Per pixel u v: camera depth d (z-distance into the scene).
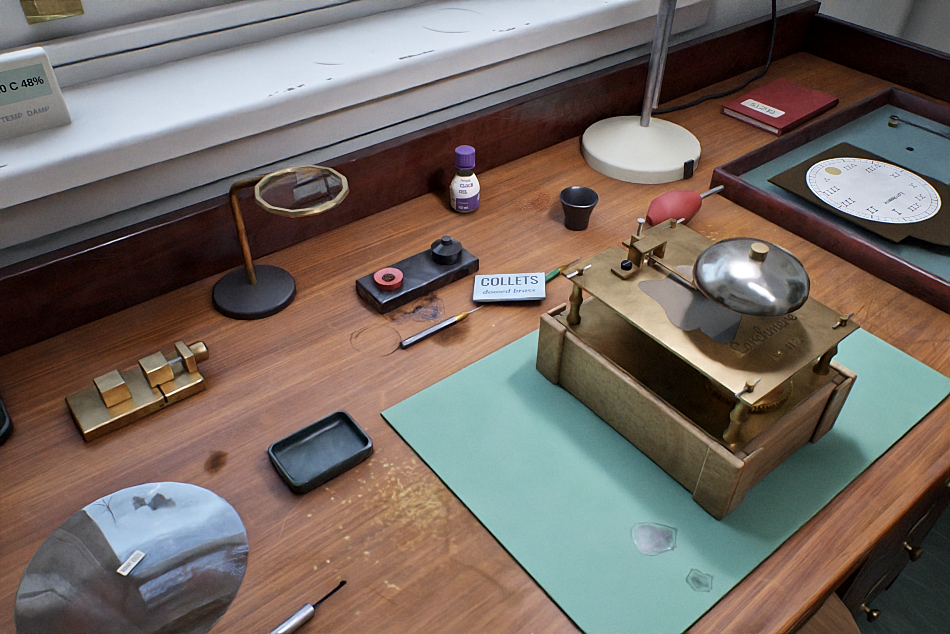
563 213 0.869
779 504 0.566
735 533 0.546
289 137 0.770
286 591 0.509
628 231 0.843
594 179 0.928
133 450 0.598
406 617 0.497
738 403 0.510
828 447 0.608
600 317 0.631
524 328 0.716
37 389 0.646
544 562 0.526
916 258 0.802
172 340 0.695
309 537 0.541
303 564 0.525
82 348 0.685
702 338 0.540
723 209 0.882
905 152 0.981
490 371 0.667
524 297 0.731
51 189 0.628
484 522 0.549
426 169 0.874
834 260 0.808
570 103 0.968
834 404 0.583
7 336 0.668
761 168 0.942
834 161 0.919
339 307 0.735
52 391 0.644
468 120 0.877
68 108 0.687
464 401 0.640
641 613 0.498
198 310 0.728
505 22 0.873
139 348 0.686
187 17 0.762
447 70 0.820
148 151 0.662
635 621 0.494
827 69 1.201
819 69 1.200
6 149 0.628
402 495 0.570
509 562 0.528
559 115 0.967
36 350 0.682
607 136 0.959
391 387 0.655
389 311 0.729
